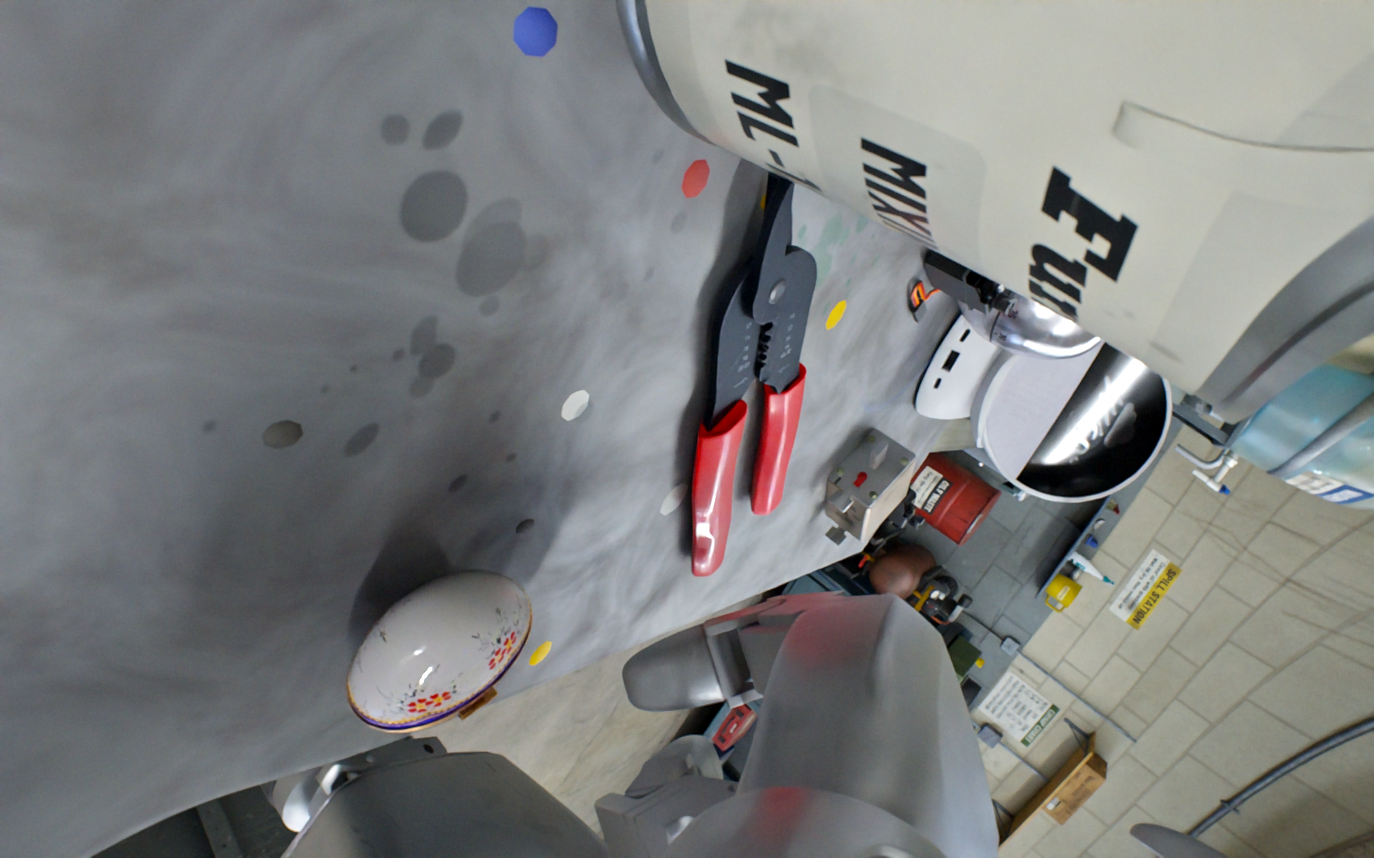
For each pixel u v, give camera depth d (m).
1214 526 3.243
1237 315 0.078
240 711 0.160
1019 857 3.706
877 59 0.096
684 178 0.169
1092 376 0.382
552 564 0.229
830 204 0.227
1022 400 0.399
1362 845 3.021
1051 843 3.611
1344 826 3.052
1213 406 0.106
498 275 0.145
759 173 0.190
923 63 0.091
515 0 0.113
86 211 0.084
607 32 0.130
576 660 0.288
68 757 0.130
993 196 0.098
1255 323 0.078
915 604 3.726
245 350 0.114
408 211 0.122
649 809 0.166
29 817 0.134
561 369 0.176
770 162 0.140
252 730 0.167
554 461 0.197
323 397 0.131
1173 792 3.298
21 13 0.074
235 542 0.134
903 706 0.135
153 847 1.136
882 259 0.281
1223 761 3.195
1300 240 0.069
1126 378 0.377
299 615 0.158
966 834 0.133
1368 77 0.063
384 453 0.150
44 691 0.119
